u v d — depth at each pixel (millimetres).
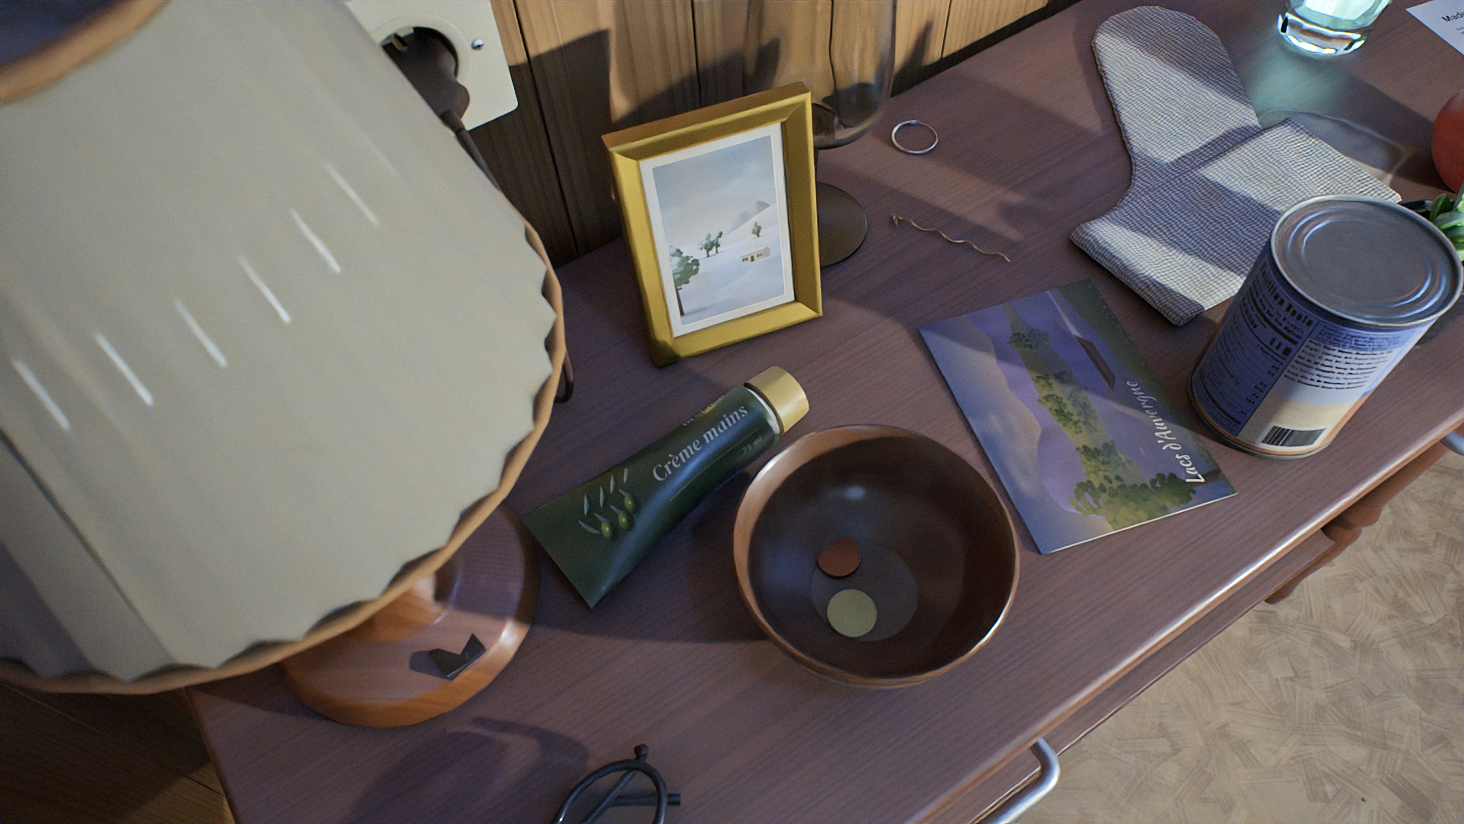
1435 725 1242
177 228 216
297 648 285
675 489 500
